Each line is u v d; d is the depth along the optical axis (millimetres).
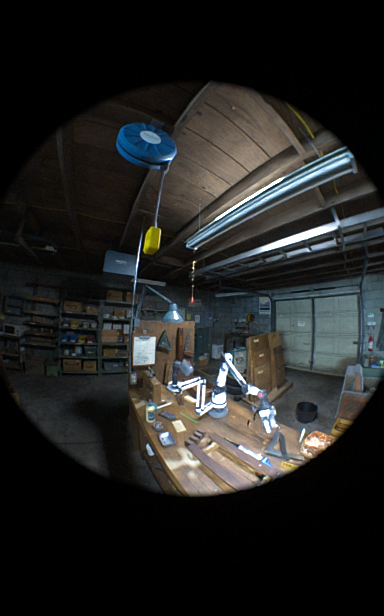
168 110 475
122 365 3404
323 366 2840
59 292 2880
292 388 2442
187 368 655
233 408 955
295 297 3838
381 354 1713
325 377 2576
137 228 1709
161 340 1397
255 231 1516
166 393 1181
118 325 3574
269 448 491
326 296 3063
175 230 1762
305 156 539
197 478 363
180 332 1510
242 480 331
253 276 3548
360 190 620
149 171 833
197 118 524
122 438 1220
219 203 1139
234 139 636
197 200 1228
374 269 1969
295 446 465
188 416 856
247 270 3006
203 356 4422
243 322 5247
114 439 1169
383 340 1688
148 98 395
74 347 2906
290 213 1171
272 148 645
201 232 1086
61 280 2929
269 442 549
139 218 1504
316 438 396
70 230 1627
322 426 1158
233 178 948
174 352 1495
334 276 2785
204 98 350
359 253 1636
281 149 635
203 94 332
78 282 3162
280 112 407
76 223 1362
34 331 2269
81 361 2938
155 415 847
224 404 891
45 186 832
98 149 657
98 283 3442
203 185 1046
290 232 1580
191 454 517
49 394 1600
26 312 2149
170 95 390
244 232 1650
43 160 589
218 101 417
